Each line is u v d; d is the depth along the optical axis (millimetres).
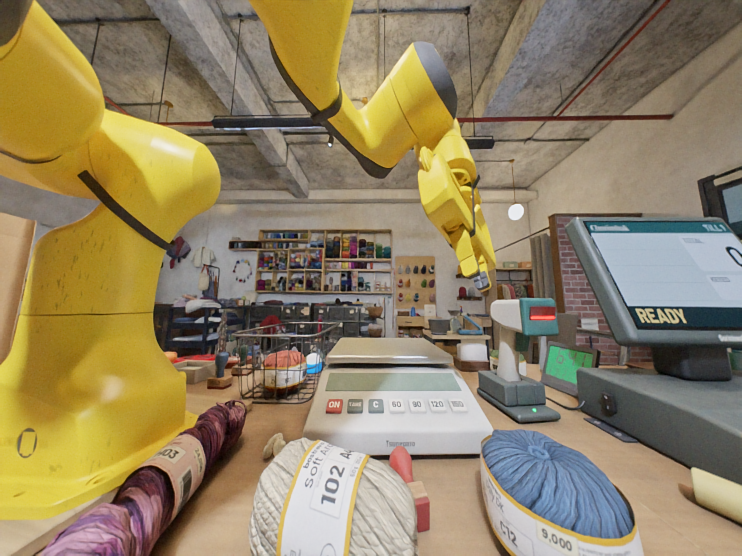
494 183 4672
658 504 204
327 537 126
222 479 228
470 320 2632
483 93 2535
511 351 394
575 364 462
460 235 244
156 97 2783
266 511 143
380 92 304
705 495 196
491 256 310
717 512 194
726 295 330
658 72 2425
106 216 258
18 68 155
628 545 122
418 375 345
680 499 210
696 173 2256
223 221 4951
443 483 226
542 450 175
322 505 135
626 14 1946
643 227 386
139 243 284
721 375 321
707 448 234
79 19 2019
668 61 2315
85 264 246
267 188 4972
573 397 441
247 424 331
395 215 4851
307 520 133
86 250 247
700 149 2228
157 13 1687
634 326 315
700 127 2229
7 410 202
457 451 255
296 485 147
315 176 4482
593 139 3337
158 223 299
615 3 1876
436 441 255
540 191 4423
